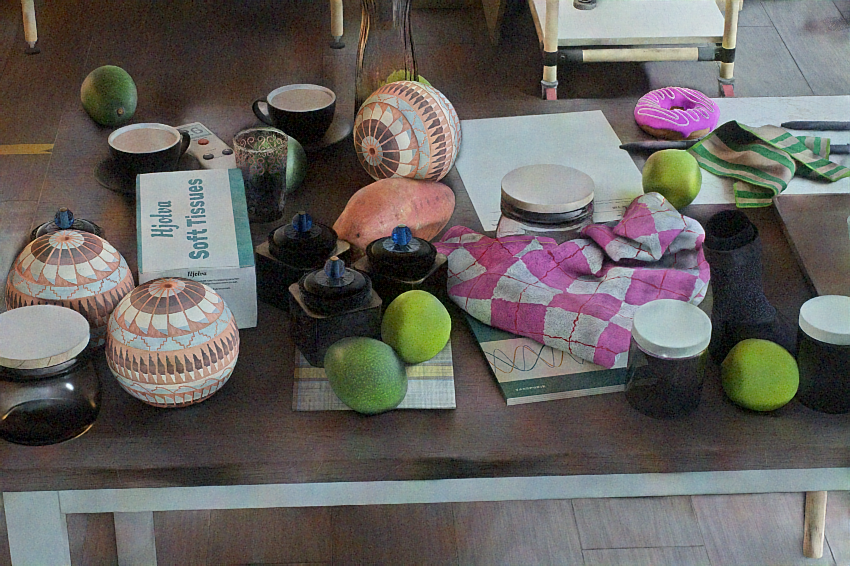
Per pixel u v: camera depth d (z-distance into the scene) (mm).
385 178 2160
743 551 2823
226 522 2884
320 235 1942
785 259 2059
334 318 1832
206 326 1748
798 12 4749
